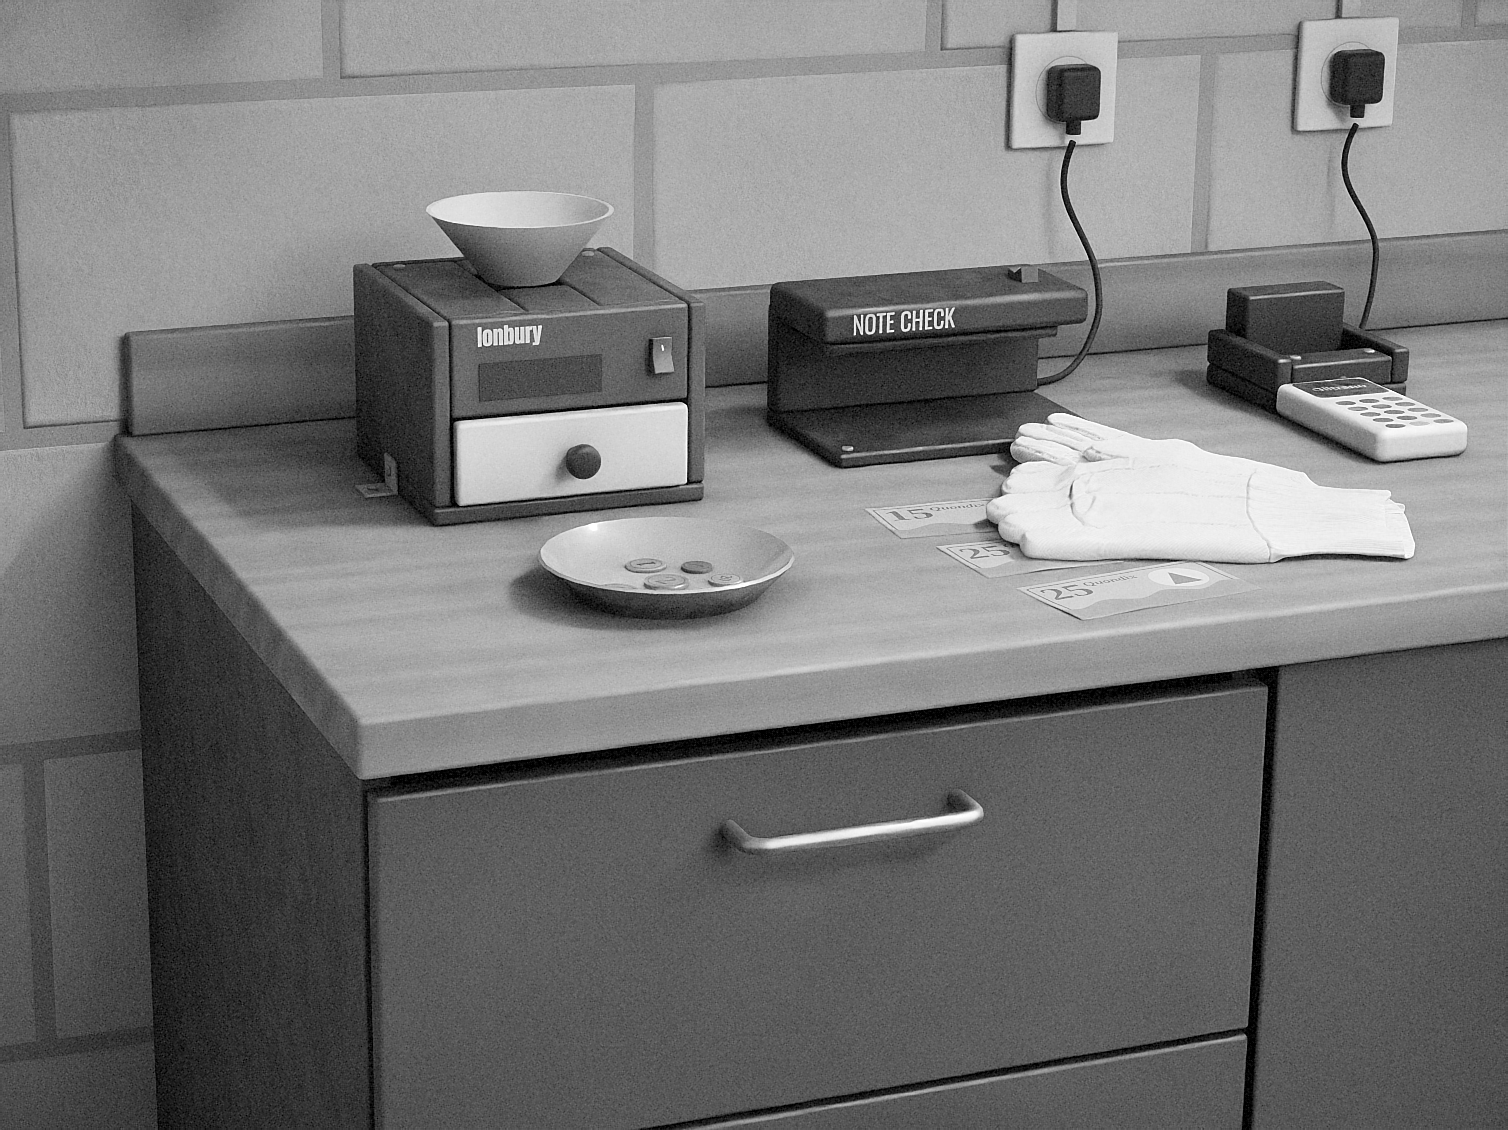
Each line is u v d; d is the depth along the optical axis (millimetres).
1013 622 1975
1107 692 2158
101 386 2338
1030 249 2576
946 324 2320
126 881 2447
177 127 2308
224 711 2150
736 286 2487
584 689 1854
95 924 2447
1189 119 2596
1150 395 2483
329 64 2338
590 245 2444
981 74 2521
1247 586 2046
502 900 1882
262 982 2125
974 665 1935
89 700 2399
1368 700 2063
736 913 1940
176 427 2345
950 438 2323
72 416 2337
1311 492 2154
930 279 2378
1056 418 2331
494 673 1878
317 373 2372
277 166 2342
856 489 2237
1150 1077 2080
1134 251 2610
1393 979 2129
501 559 2079
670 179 2452
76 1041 2468
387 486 2221
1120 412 2435
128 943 2460
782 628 1959
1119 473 2177
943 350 2411
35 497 2344
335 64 2339
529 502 2161
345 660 1895
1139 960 2053
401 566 2063
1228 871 2059
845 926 1969
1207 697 2019
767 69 2458
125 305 2329
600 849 1896
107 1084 2484
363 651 1910
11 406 2321
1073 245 2589
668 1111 1959
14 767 2392
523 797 1869
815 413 2382
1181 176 2607
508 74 2387
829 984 1976
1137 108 2577
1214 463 2216
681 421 2178
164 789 2353
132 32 2281
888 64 2493
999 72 2526
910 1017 2003
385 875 1851
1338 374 2444
